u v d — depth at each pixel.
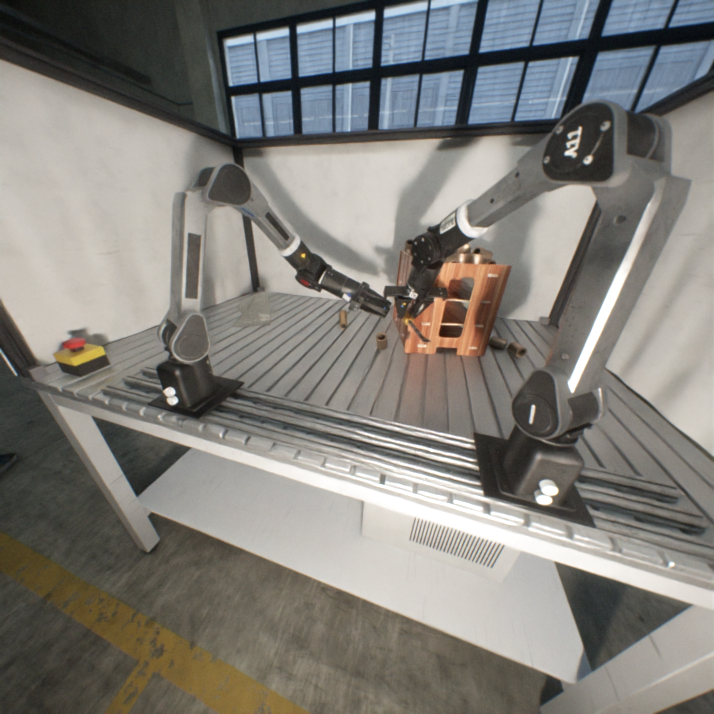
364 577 0.760
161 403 0.509
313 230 1.212
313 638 0.810
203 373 0.507
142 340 0.825
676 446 0.480
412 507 0.420
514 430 0.369
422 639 0.814
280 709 0.691
